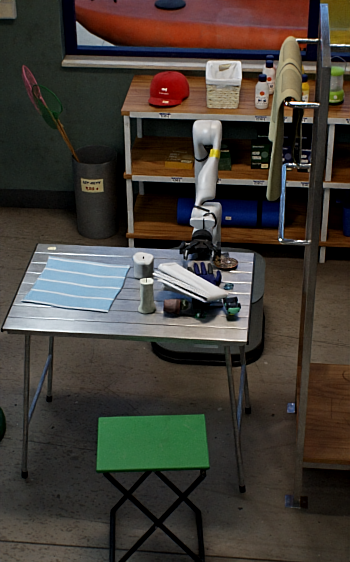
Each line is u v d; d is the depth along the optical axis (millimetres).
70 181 5506
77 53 5209
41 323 3475
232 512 3709
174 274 3528
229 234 5110
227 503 3747
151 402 4228
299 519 3677
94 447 4006
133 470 3254
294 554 3541
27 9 5032
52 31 5078
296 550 3556
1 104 5313
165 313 3521
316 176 3042
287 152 4911
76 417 4156
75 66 5129
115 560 3530
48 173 5495
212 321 3472
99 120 5302
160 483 3837
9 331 3484
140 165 5033
